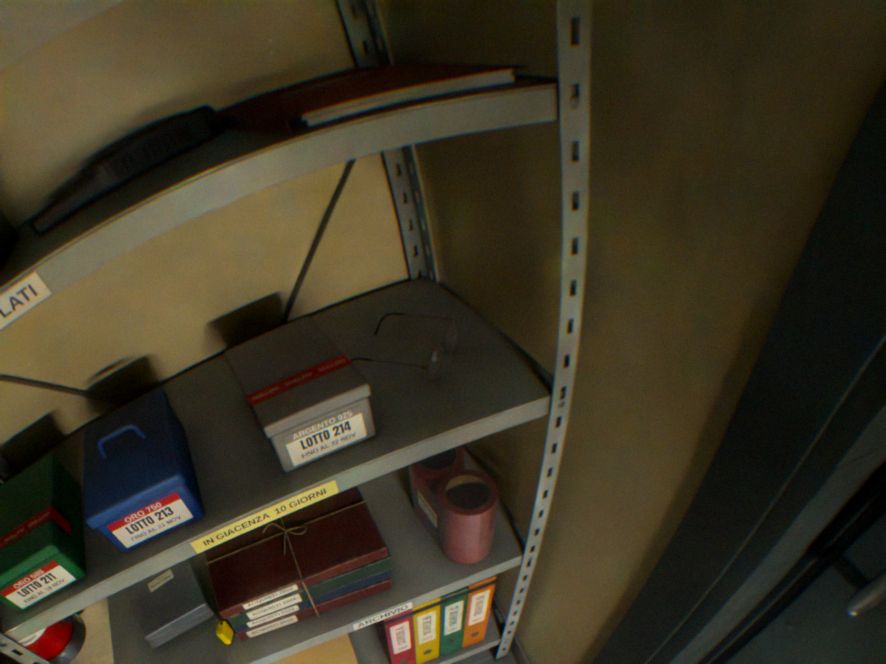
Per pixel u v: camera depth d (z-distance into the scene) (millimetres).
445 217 526
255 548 875
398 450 536
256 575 851
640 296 289
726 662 508
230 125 324
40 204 486
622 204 234
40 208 491
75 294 627
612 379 405
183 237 579
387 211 561
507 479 840
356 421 530
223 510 608
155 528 617
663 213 200
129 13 268
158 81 358
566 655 865
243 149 255
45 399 782
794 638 349
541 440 645
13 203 473
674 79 113
